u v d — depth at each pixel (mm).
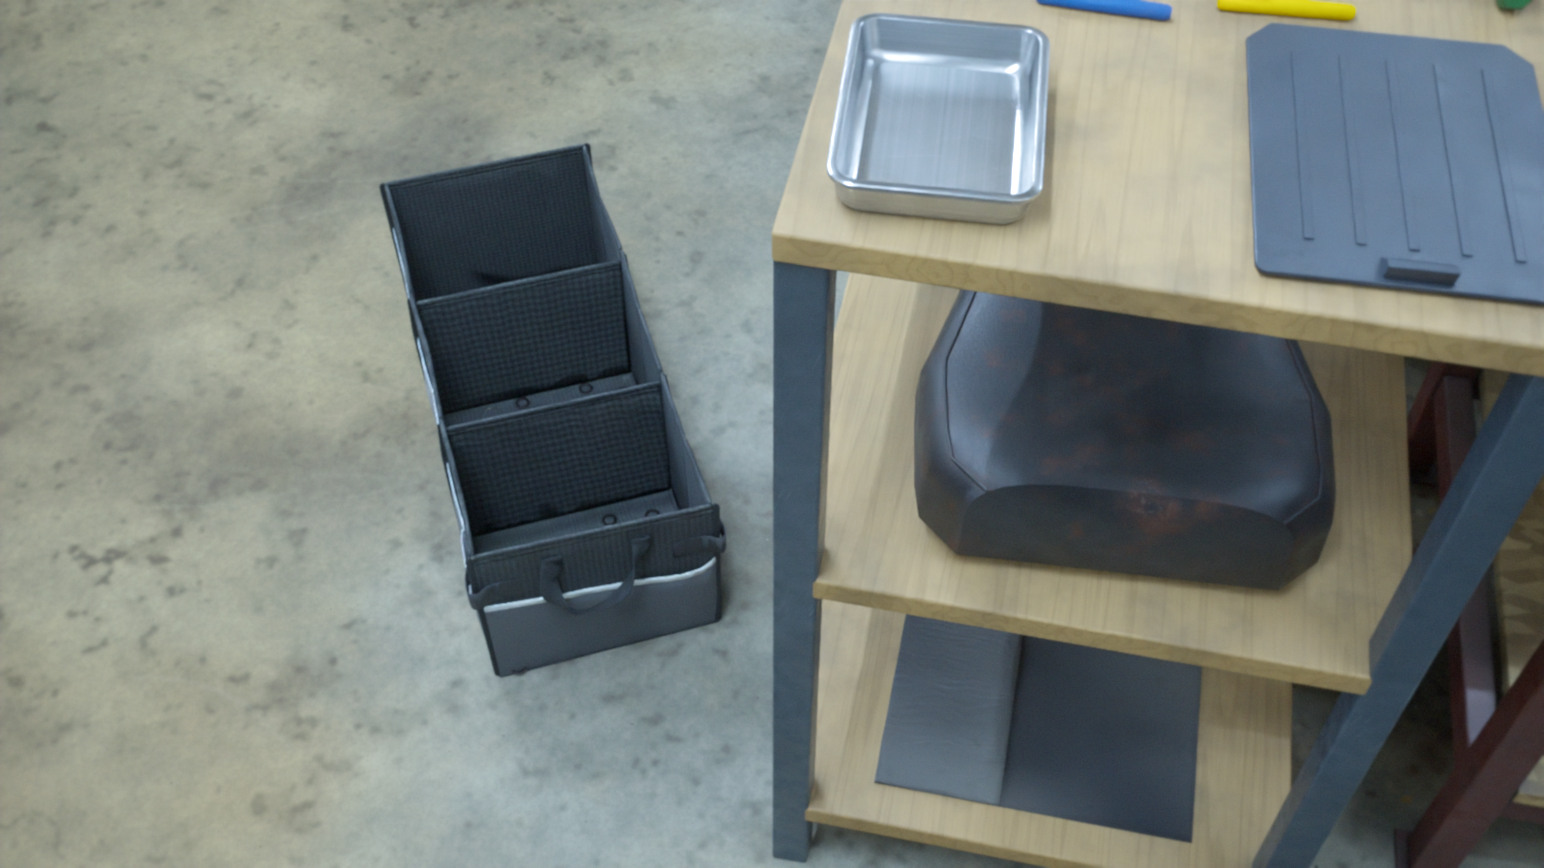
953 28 1047
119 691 1755
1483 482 1010
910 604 1242
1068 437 1200
